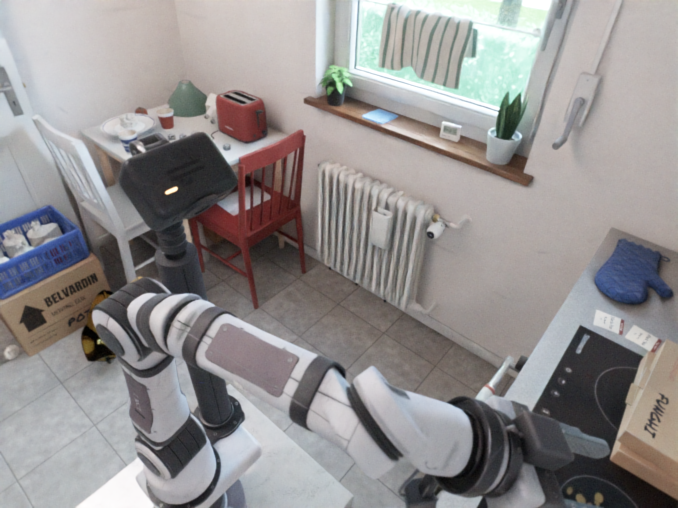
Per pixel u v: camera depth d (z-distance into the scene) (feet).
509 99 5.100
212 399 2.412
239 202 6.356
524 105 5.147
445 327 7.261
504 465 1.012
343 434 0.926
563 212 5.109
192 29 7.982
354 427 0.926
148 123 7.437
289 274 8.424
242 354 1.137
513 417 1.157
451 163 5.780
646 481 2.700
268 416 6.170
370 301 7.943
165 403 1.797
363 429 0.922
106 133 7.036
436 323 7.352
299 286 8.182
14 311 6.291
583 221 5.005
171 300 1.287
